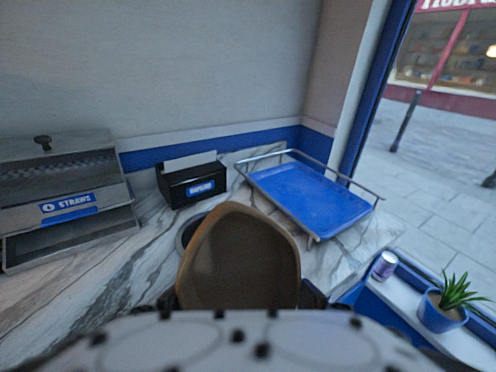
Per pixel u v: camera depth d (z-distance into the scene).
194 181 0.615
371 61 0.785
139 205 0.623
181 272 0.113
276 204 0.589
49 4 0.431
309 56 0.860
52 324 0.360
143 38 0.534
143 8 0.510
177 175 0.602
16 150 0.418
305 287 0.130
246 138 0.867
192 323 0.067
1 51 0.424
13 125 0.477
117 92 0.553
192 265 0.124
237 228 0.133
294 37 0.780
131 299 0.400
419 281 0.841
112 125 0.579
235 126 0.797
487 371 0.655
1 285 0.408
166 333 0.060
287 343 0.054
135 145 0.626
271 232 0.138
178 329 0.062
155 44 0.553
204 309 0.128
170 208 0.623
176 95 0.638
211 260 0.130
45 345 0.337
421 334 0.745
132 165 0.657
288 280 0.140
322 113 0.898
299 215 0.622
